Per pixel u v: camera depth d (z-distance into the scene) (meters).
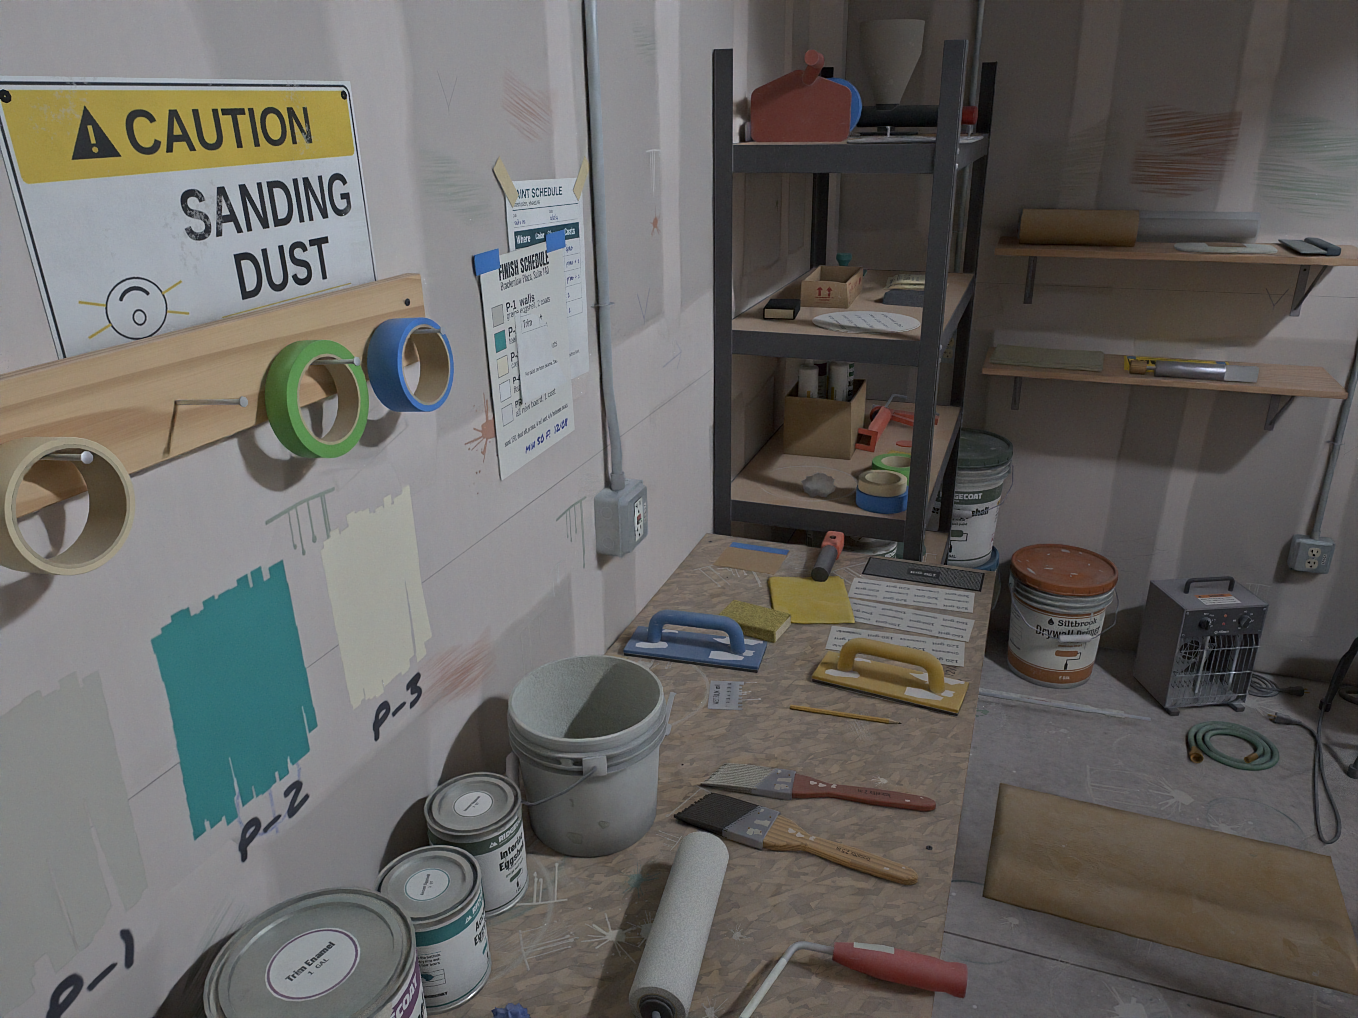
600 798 1.156
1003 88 2.784
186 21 0.730
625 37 1.452
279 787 0.927
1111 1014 1.964
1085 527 3.156
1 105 0.608
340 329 0.905
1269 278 2.725
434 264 1.065
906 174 2.958
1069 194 2.823
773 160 1.845
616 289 1.529
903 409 2.772
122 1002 0.783
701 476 2.051
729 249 1.934
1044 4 2.676
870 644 1.525
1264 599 3.044
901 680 1.534
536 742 1.136
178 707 0.797
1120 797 2.582
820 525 2.087
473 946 0.993
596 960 1.051
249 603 0.859
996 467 2.919
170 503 0.768
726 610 1.735
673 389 1.825
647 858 1.194
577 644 1.548
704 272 1.917
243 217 0.802
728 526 2.163
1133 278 2.844
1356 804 2.543
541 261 1.282
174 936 0.825
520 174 1.213
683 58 1.680
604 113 1.415
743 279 2.171
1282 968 2.060
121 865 0.762
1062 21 2.676
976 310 3.030
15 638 0.660
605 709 1.311
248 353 0.803
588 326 1.449
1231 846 2.401
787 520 2.110
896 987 1.013
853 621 1.733
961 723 1.448
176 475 0.770
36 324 0.648
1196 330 2.836
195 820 0.829
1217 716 2.919
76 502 0.691
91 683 0.718
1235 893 2.259
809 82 1.940
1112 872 2.326
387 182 0.972
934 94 2.851
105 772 0.738
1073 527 3.170
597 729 1.322
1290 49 2.524
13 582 0.654
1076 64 2.701
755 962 1.046
